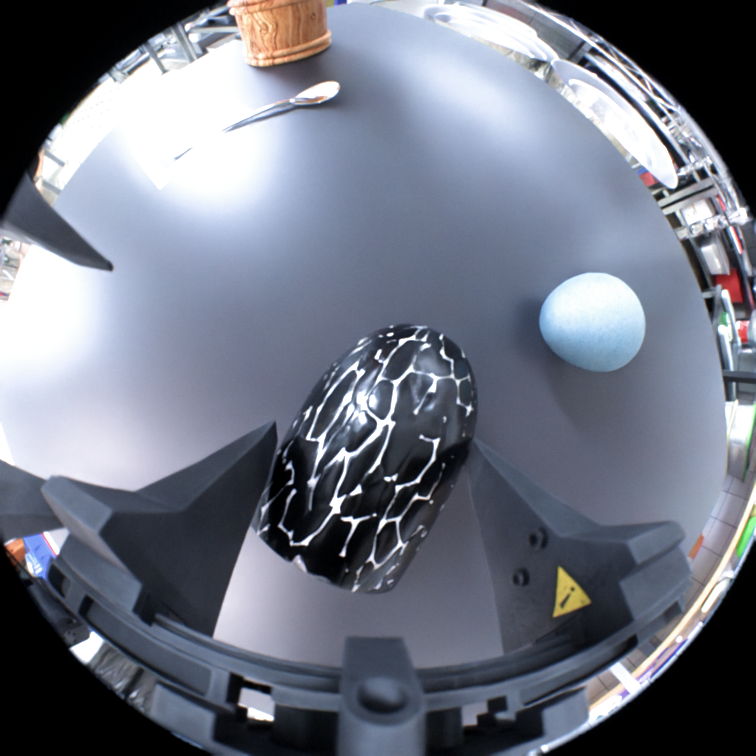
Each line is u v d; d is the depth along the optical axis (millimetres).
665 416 180
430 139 152
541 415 167
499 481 82
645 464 180
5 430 125
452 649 177
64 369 140
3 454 580
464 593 172
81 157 692
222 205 146
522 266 161
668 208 880
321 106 145
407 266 157
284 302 153
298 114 144
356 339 157
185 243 146
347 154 150
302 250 152
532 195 159
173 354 149
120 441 148
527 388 165
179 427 152
